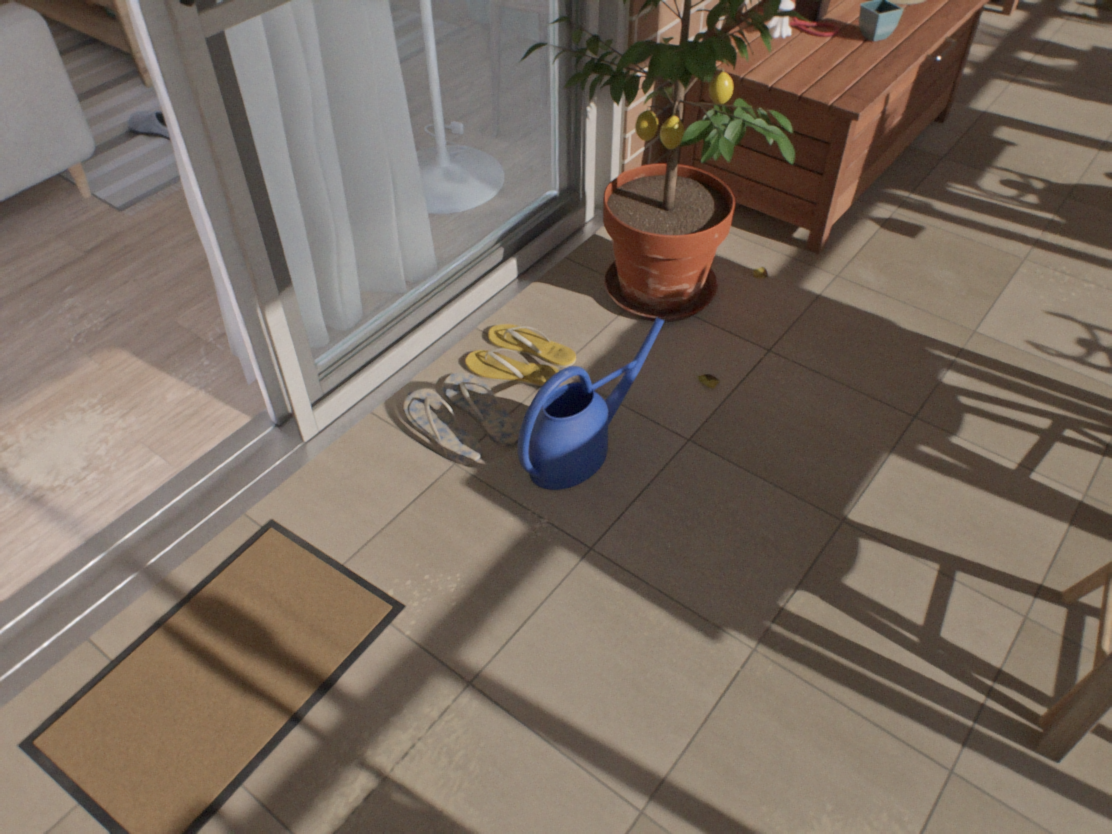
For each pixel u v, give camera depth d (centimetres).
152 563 198.3
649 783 164.4
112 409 231.3
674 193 237.0
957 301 255.5
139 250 277.7
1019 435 220.7
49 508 209.7
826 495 208.9
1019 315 251.0
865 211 286.2
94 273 270.2
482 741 170.2
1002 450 217.5
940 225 280.4
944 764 166.0
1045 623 185.5
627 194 245.7
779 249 273.3
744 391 232.3
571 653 182.4
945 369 236.8
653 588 192.5
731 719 172.4
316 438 222.9
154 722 172.8
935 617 186.8
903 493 209.0
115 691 177.3
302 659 181.4
